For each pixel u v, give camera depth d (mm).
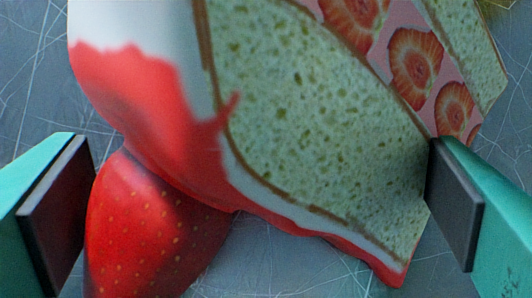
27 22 111
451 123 126
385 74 99
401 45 100
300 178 93
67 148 96
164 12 66
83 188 99
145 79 71
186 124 73
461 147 115
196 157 76
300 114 88
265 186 88
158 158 81
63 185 90
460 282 143
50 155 92
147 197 88
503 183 101
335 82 91
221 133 78
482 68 126
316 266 131
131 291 93
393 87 103
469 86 126
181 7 67
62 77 113
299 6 80
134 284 92
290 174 91
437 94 116
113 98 77
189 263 95
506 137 145
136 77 71
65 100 114
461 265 104
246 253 126
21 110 111
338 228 108
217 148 78
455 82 120
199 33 70
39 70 112
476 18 114
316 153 94
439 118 120
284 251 129
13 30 110
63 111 114
